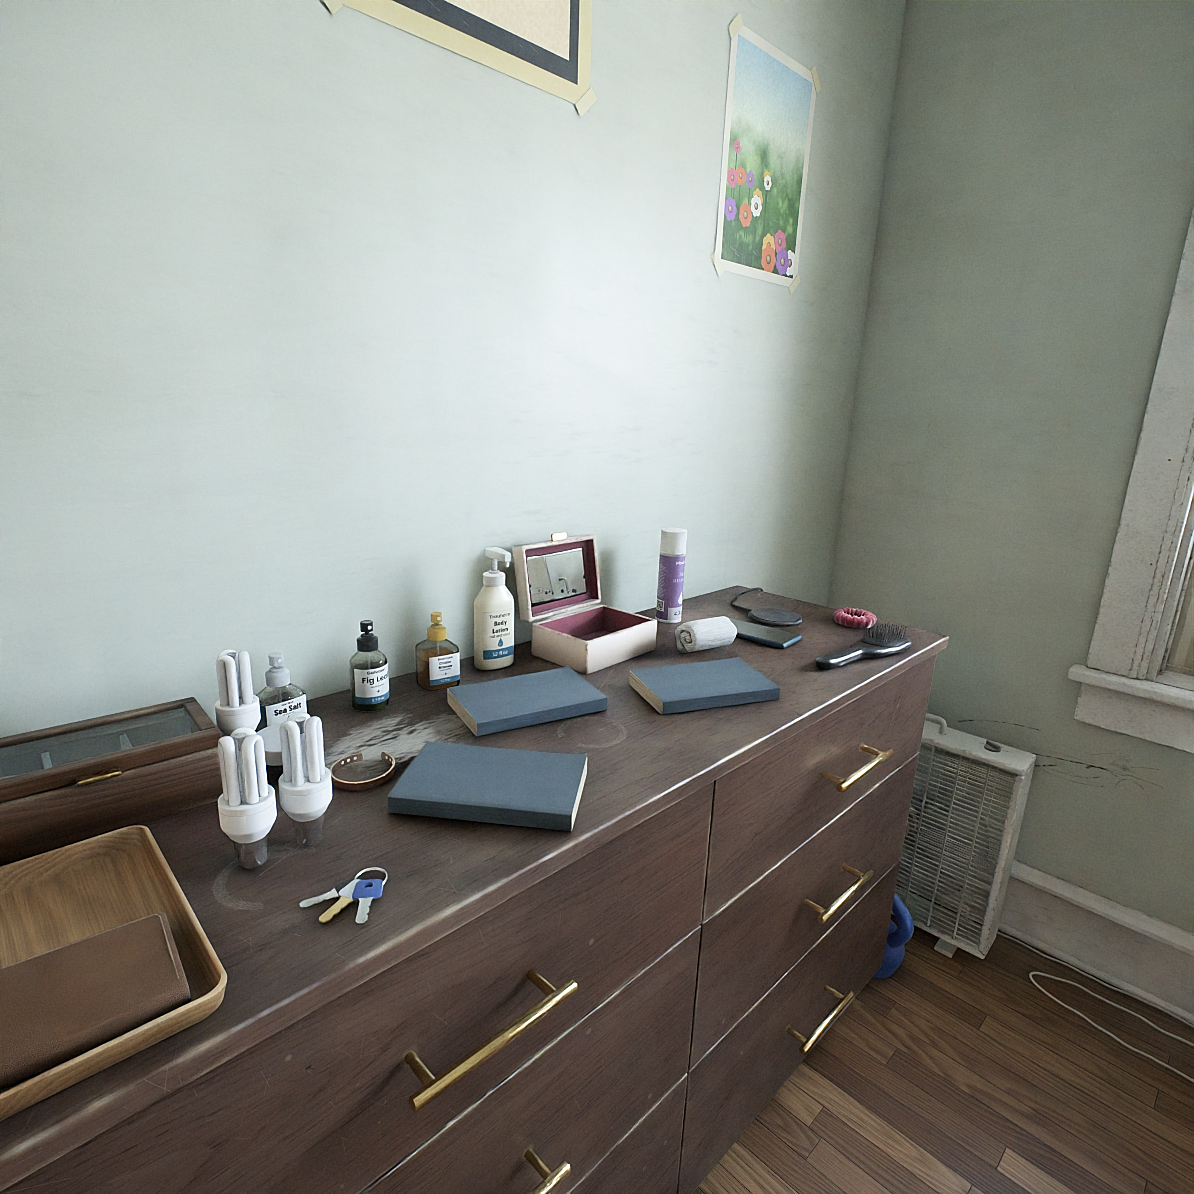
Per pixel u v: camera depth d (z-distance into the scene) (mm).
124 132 692
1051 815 1683
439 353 981
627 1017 808
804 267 1561
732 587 1582
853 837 1202
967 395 1663
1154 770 1525
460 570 1085
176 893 538
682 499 1433
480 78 938
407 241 915
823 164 1529
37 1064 406
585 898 703
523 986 664
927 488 1761
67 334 694
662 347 1295
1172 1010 1558
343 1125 546
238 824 571
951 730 1720
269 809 586
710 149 1273
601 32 1056
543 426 1139
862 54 1543
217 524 827
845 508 1920
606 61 1074
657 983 840
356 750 804
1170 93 1335
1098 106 1411
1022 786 1556
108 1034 426
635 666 1090
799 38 1382
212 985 471
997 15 1504
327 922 543
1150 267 1395
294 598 911
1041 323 1537
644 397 1290
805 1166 1218
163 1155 447
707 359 1394
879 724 1175
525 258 1047
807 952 1168
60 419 704
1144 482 1441
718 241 1339
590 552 1219
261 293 808
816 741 1012
